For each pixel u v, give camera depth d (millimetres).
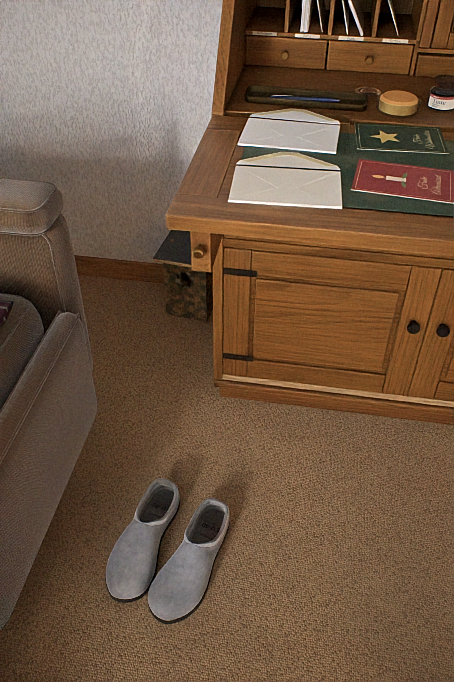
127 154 1784
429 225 873
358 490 1454
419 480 1476
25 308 1204
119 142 1764
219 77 1152
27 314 1199
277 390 1583
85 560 1318
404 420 1615
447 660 1173
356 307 1388
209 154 1034
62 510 1408
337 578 1292
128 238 1970
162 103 1672
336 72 1332
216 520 1378
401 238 853
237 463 1509
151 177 1819
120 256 2020
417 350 1437
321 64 1331
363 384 1532
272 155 1023
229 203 914
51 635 1202
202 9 1507
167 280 1844
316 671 1157
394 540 1358
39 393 1084
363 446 1551
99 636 1201
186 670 1156
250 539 1358
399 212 903
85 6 1545
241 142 1060
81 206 1921
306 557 1327
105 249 2011
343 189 947
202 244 971
